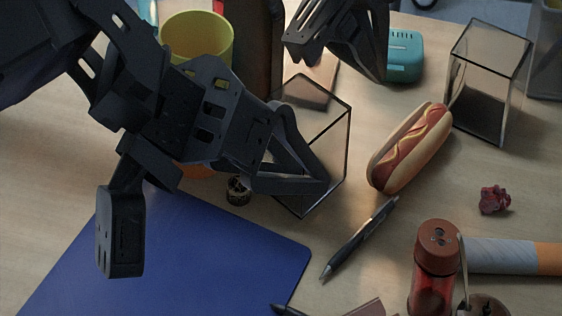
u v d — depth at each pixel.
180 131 0.630
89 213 0.940
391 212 0.965
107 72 0.608
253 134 0.616
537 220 0.968
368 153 1.029
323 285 0.889
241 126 0.585
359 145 1.038
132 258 0.617
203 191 0.972
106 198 0.618
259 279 0.886
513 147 1.050
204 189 0.974
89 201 0.952
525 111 1.099
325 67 1.122
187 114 0.631
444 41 1.193
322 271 0.902
